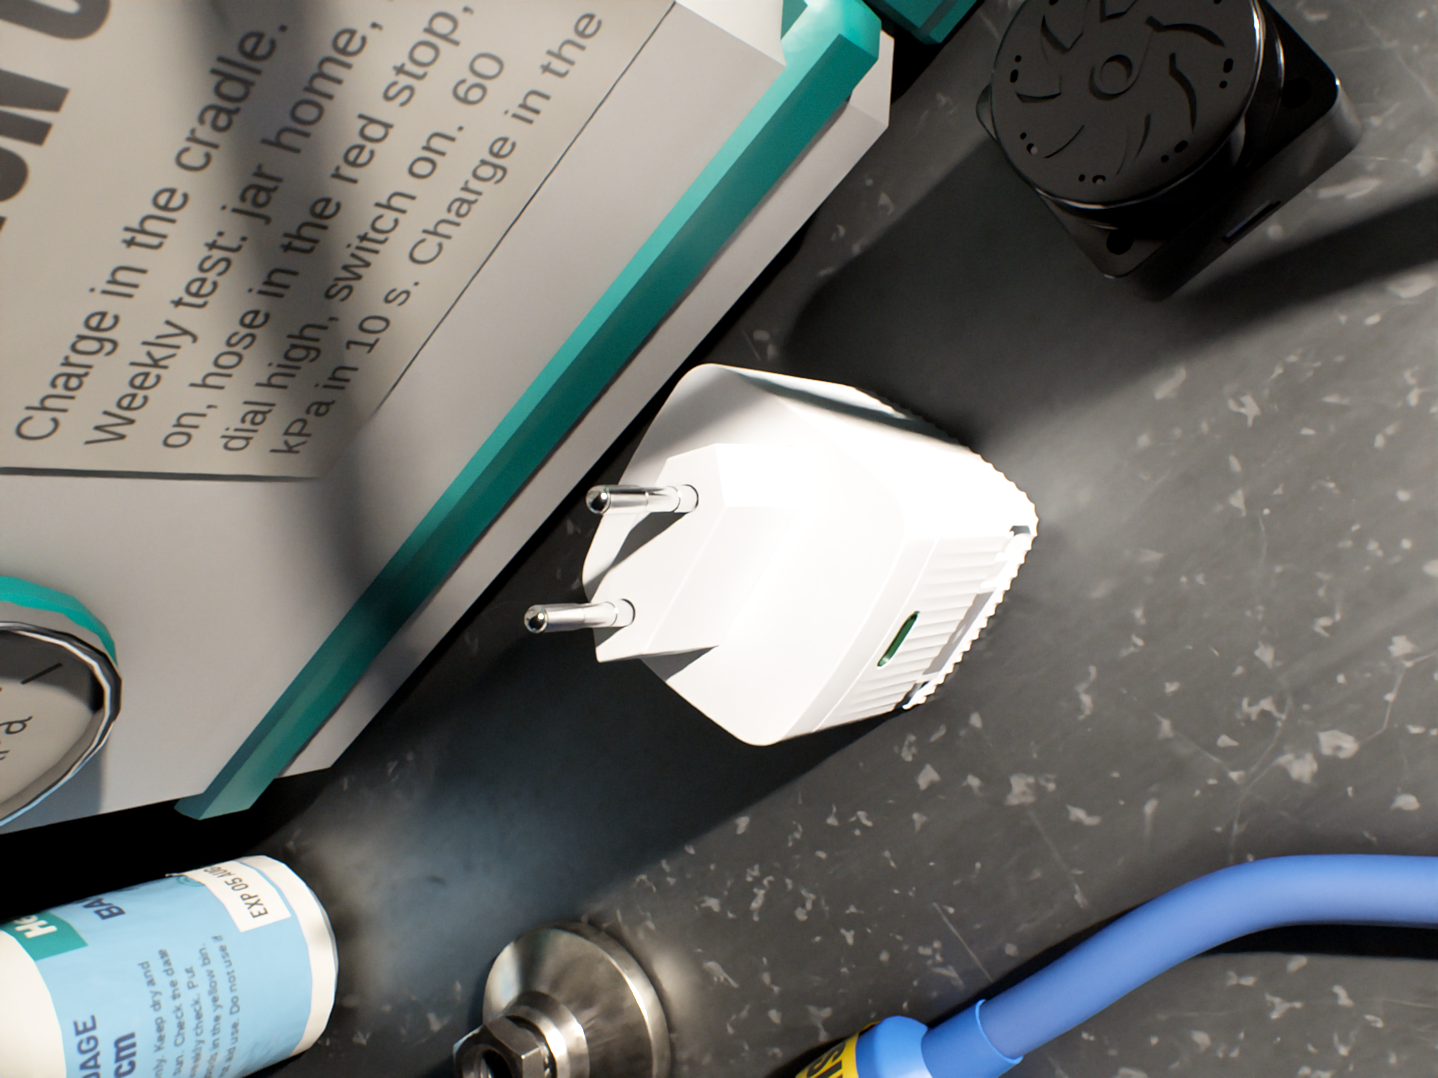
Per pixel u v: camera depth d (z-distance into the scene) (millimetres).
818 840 231
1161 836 196
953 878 216
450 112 145
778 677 177
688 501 160
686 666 186
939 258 214
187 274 143
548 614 153
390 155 146
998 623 210
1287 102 168
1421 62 173
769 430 176
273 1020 287
